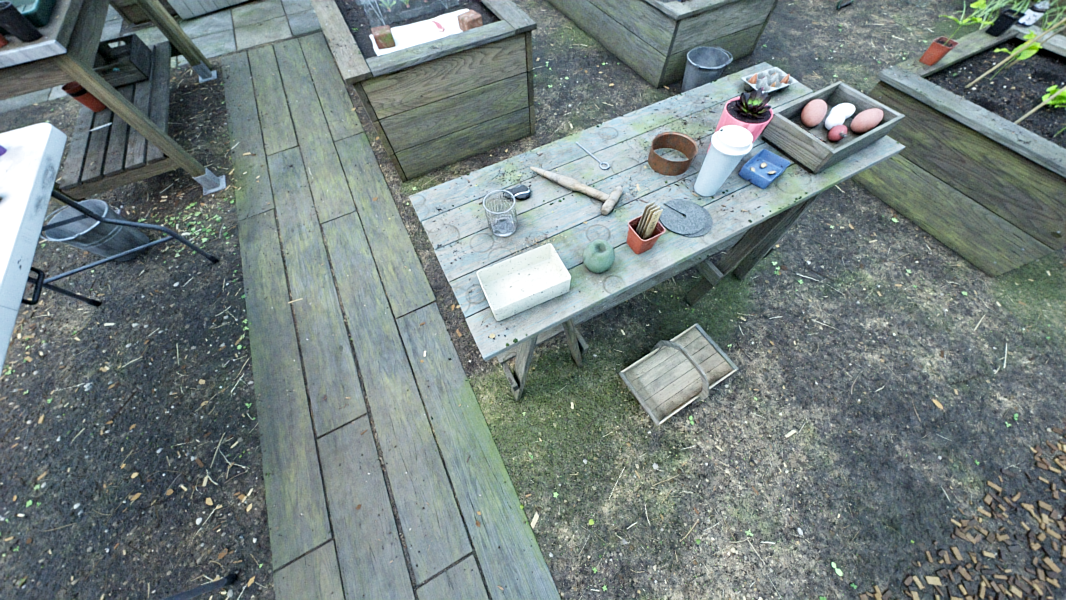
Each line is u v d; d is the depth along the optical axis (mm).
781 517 1170
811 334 1494
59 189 1757
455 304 1627
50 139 1156
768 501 1195
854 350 1448
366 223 1898
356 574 1137
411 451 1317
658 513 1193
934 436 1280
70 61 1435
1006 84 1646
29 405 1458
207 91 2612
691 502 1205
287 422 1385
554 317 714
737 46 2473
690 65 2167
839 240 1737
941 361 1416
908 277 1619
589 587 1101
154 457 1339
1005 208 1471
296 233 1879
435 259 1757
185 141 2315
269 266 1774
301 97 2525
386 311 1620
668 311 1571
